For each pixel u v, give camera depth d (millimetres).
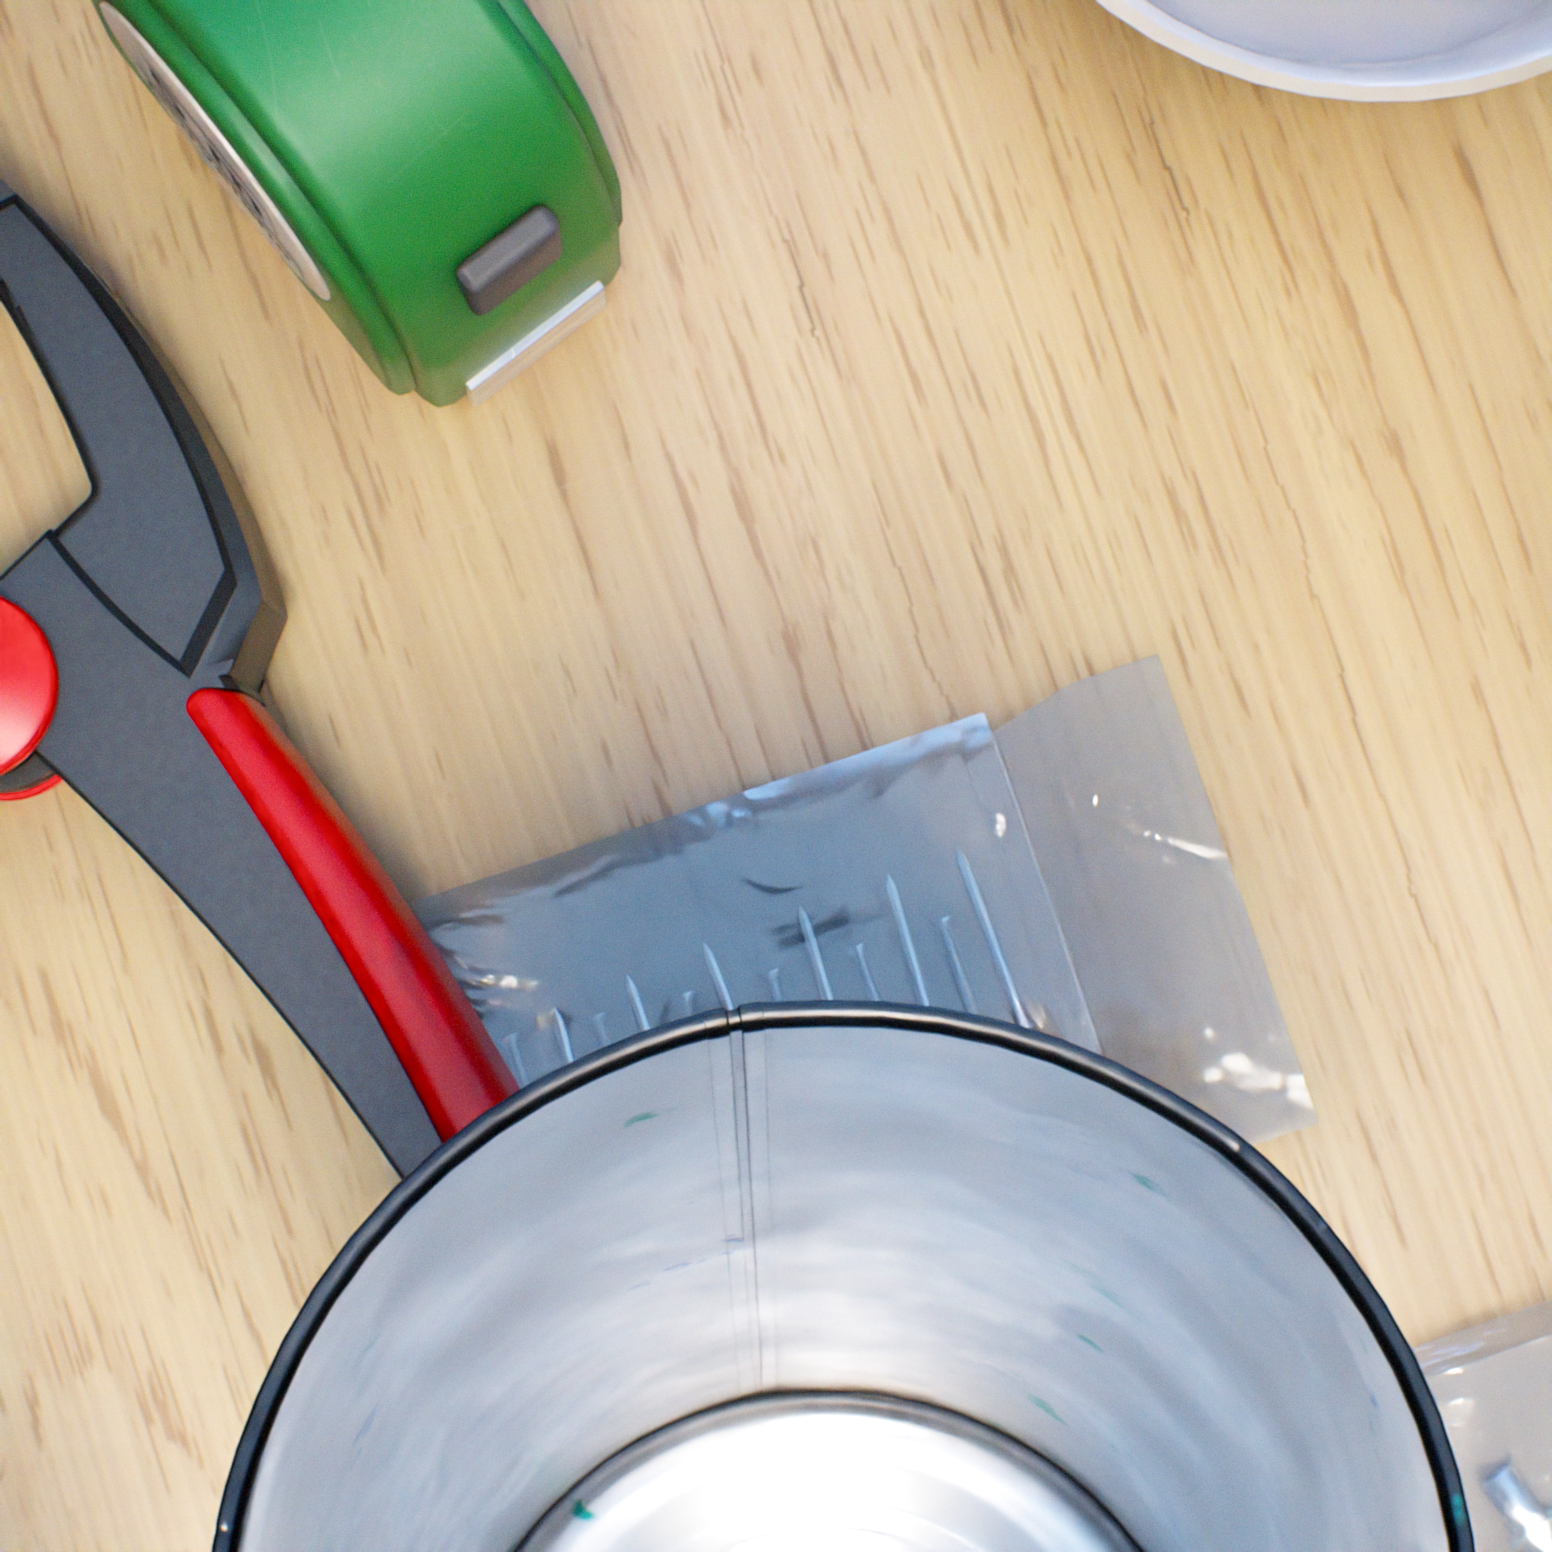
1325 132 554
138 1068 538
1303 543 548
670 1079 354
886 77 553
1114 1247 396
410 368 526
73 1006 539
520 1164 356
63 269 521
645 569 546
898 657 545
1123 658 546
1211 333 551
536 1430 473
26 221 522
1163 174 553
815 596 546
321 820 512
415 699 544
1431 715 546
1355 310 551
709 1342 485
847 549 547
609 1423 505
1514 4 537
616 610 545
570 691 544
